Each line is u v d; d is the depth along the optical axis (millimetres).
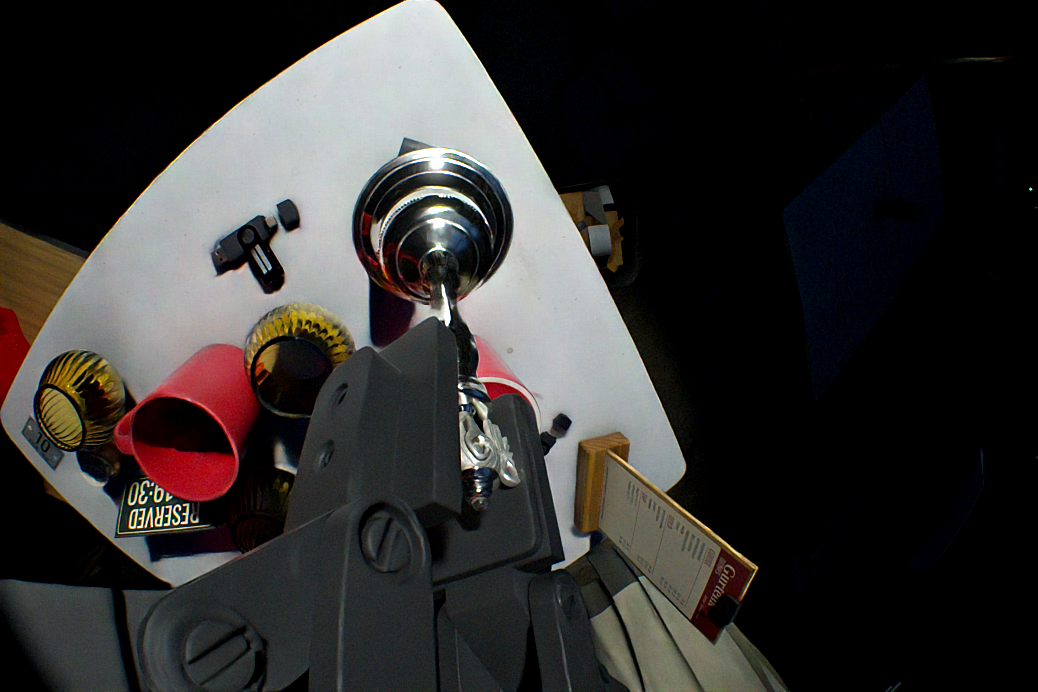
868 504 2024
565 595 66
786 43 1463
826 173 863
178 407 244
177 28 733
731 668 475
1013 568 1391
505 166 294
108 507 257
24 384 190
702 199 1609
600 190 952
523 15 1116
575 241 335
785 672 2158
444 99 261
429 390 60
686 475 2208
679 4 986
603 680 63
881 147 928
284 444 308
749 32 1384
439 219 141
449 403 60
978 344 2586
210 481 221
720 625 269
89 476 212
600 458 398
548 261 334
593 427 411
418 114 259
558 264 337
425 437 53
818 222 906
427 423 55
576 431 406
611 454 390
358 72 233
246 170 230
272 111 222
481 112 273
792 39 1464
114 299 217
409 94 251
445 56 248
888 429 3042
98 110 715
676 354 1848
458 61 253
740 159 1606
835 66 528
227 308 258
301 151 240
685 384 1938
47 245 247
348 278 285
